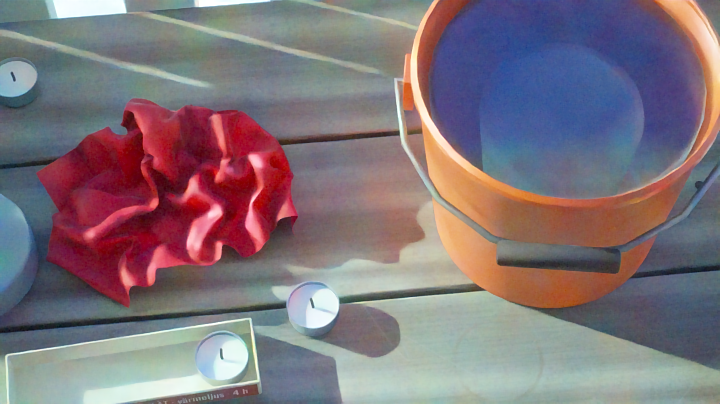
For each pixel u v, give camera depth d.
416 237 1.170
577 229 1.008
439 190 1.078
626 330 1.128
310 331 1.121
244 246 1.164
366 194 1.189
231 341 1.111
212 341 1.112
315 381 1.112
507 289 1.120
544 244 1.010
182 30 1.270
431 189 1.026
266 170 1.153
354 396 1.106
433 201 1.136
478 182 0.985
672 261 1.156
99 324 1.148
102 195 1.168
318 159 1.206
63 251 1.146
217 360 1.105
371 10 1.277
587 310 1.137
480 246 1.081
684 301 1.139
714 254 1.159
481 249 1.084
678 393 1.103
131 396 1.106
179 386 1.109
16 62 1.241
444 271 1.155
